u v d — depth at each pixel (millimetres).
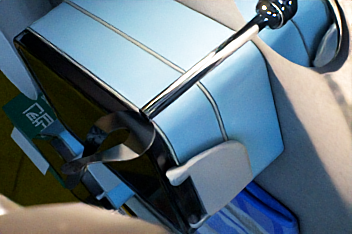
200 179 369
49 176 1472
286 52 343
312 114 377
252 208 536
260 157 423
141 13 422
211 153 363
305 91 365
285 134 426
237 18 373
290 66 360
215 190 384
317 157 410
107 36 414
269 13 309
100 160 266
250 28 308
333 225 462
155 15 416
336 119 357
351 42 297
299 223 518
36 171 1449
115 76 383
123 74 382
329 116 362
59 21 445
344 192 411
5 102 1341
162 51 387
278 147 433
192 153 371
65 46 420
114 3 441
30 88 726
